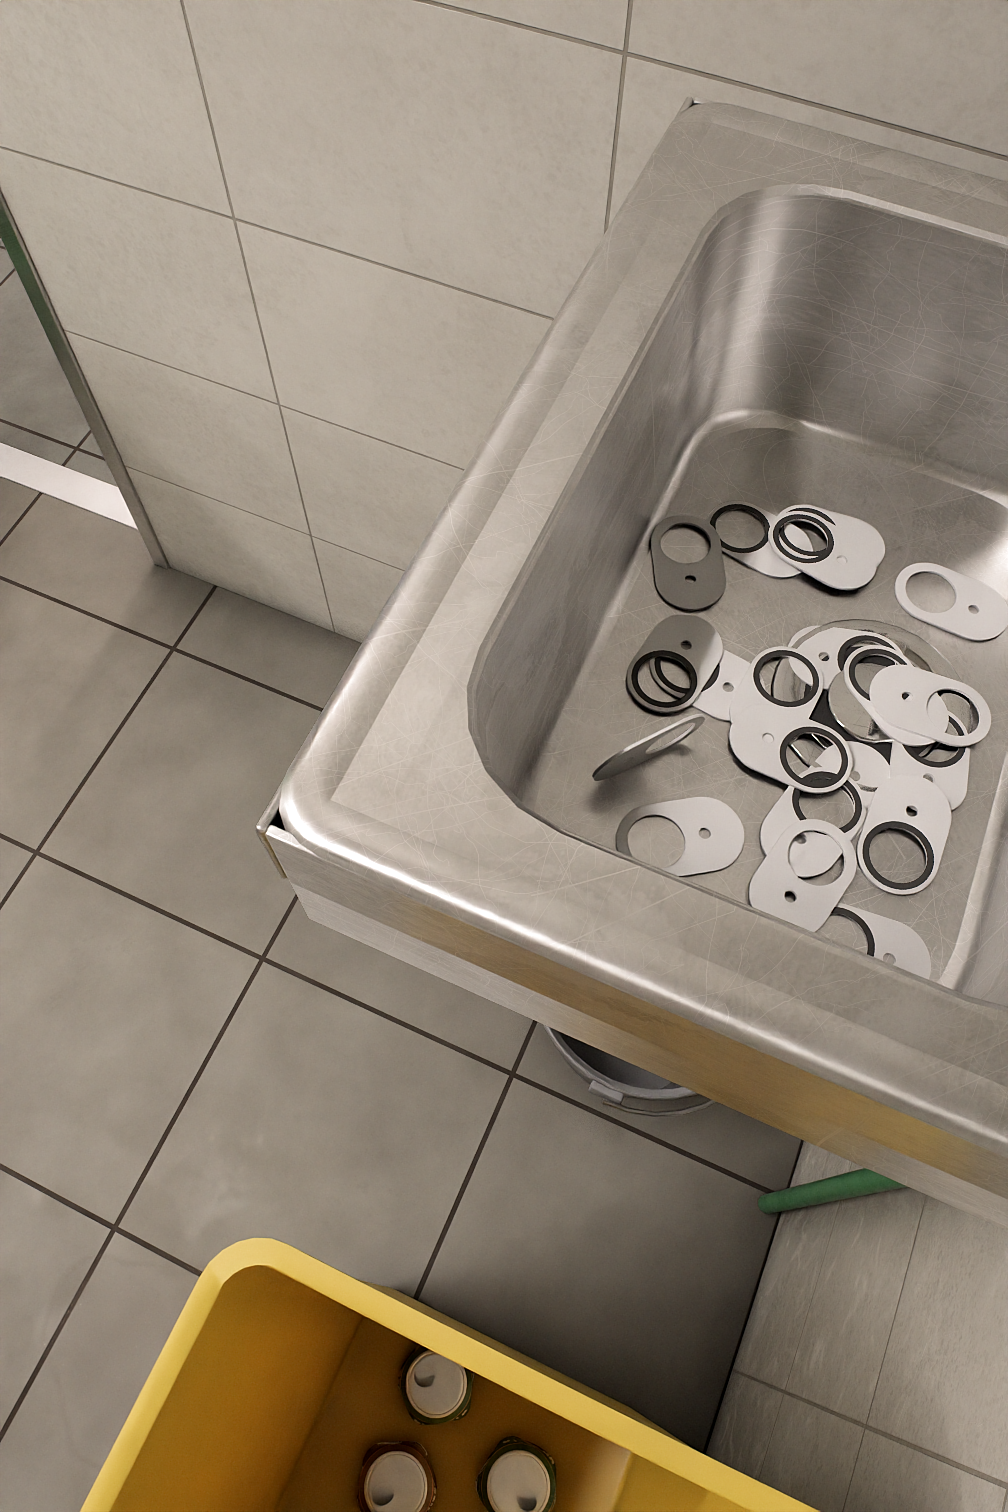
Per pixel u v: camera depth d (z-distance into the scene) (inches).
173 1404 19.25
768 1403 33.32
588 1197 41.94
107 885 47.58
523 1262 40.91
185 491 47.74
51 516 56.63
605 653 19.52
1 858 48.12
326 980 45.73
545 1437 37.94
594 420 15.67
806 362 20.80
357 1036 44.69
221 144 29.97
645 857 17.78
